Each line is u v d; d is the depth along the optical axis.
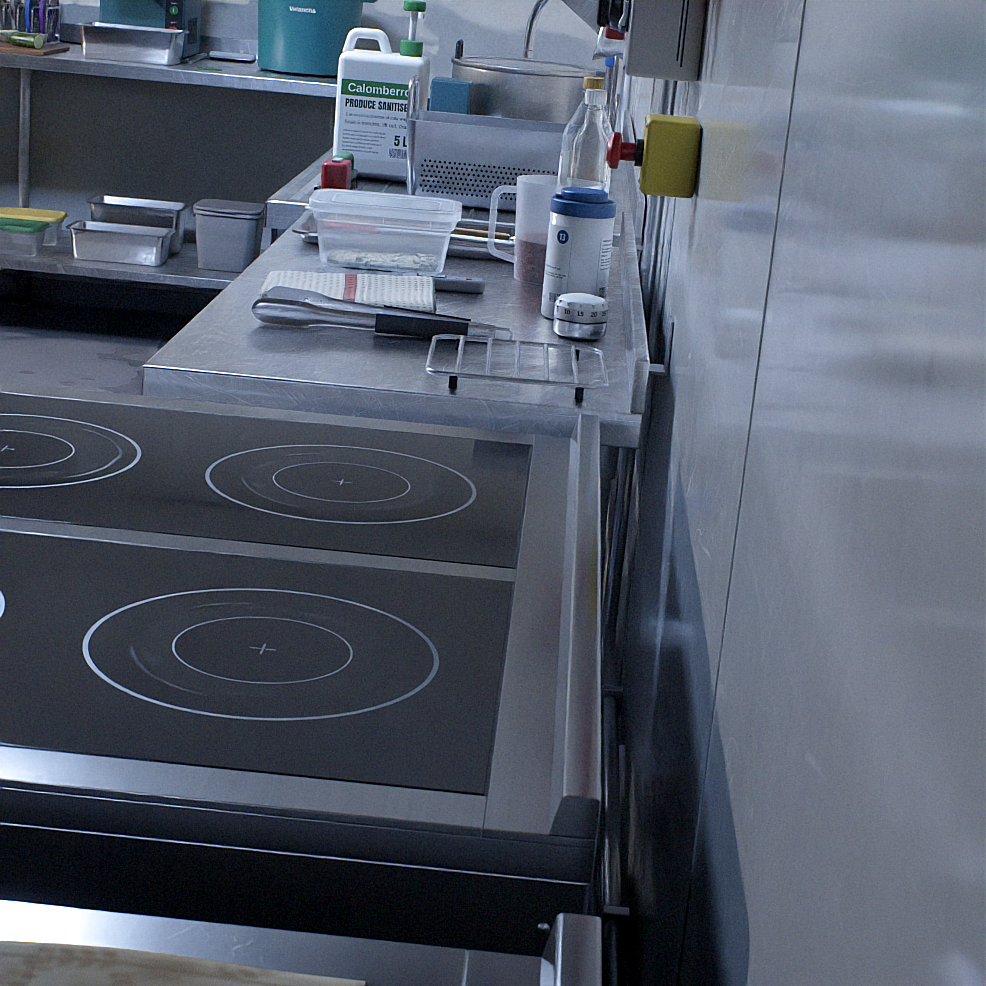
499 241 3.053
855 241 0.870
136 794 1.095
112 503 1.608
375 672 1.300
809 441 0.957
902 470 0.700
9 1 6.203
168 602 1.394
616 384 2.203
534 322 2.509
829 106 1.009
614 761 2.313
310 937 0.957
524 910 1.104
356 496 1.689
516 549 1.585
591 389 2.114
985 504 0.563
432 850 1.096
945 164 0.676
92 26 5.771
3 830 1.108
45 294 6.651
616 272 2.939
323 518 1.619
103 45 5.802
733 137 1.616
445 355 2.270
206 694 1.239
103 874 1.112
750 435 1.241
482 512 1.676
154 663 1.281
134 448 1.773
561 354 2.333
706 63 2.078
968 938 0.532
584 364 2.290
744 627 1.166
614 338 2.454
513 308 2.588
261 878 1.107
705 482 1.553
